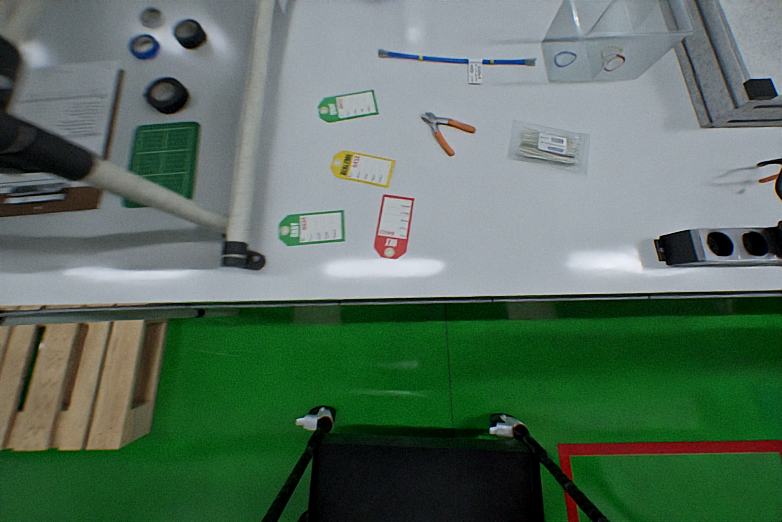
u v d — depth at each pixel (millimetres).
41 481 1191
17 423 1138
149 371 1273
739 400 1235
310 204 465
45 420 1120
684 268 431
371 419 1234
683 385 1252
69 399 1249
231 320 1345
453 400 1249
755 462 1177
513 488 986
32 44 556
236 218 382
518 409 1237
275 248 447
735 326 1311
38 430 1111
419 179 474
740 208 454
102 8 577
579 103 507
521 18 557
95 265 444
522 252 441
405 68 531
